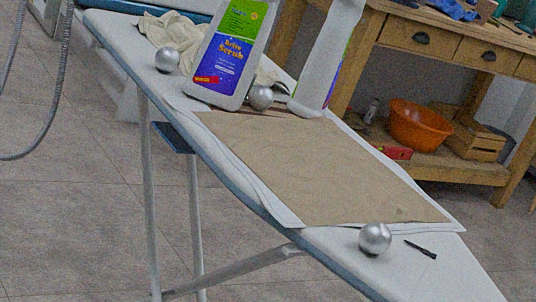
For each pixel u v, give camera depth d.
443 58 3.106
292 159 1.110
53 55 3.488
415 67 3.873
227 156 1.040
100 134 2.985
